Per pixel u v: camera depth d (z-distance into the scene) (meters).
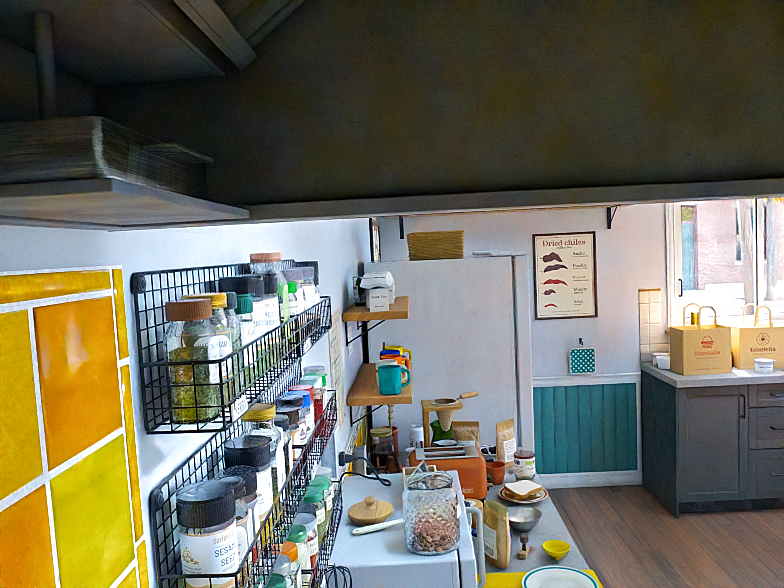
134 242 0.566
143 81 0.485
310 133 0.485
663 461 4.270
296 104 0.483
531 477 2.426
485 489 2.186
